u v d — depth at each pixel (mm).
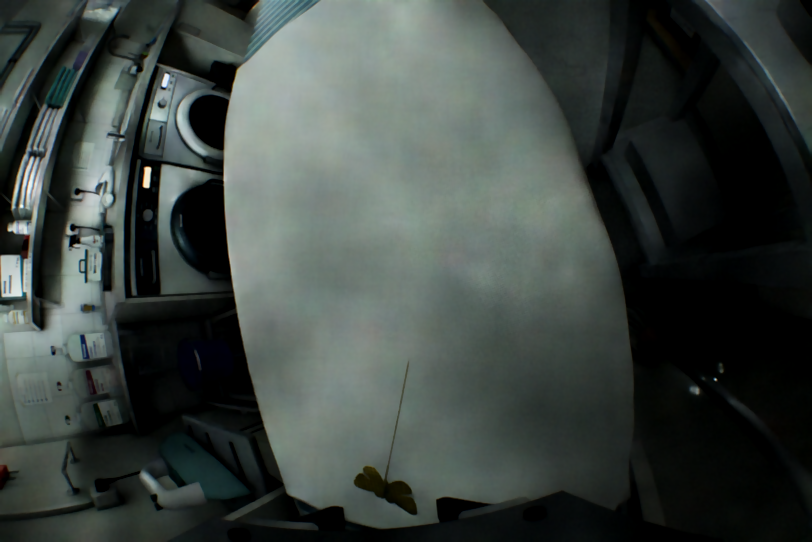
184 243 1014
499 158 165
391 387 208
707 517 118
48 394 628
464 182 179
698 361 469
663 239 566
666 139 471
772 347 278
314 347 246
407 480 203
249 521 68
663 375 511
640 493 147
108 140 1111
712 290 619
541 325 157
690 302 668
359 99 219
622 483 131
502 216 167
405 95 197
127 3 967
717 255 274
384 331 210
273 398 282
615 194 800
